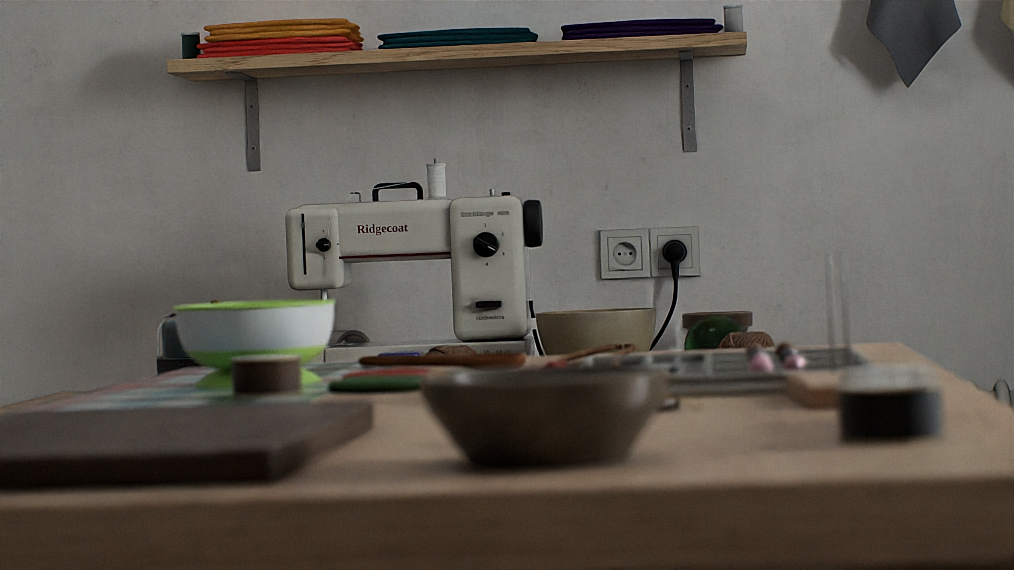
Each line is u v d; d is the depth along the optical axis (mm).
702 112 3882
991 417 1343
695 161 3885
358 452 1282
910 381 1238
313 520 1066
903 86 3851
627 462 1161
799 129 3868
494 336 3549
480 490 1060
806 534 1046
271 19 3946
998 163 3839
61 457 1133
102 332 3984
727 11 3763
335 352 3538
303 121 3945
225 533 1070
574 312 3494
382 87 3931
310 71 3847
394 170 3932
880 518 1042
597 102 3898
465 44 3736
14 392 4000
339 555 1065
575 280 3907
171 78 3964
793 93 3868
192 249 3967
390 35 3752
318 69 3812
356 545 1065
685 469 1114
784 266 3875
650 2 3887
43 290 3992
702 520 1050
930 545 1041
